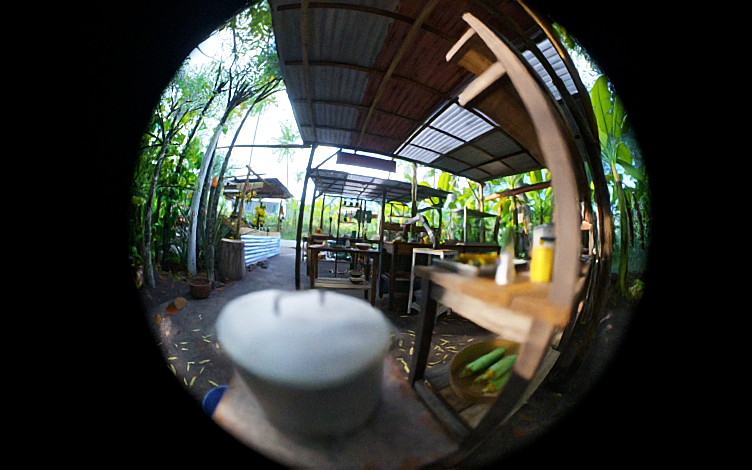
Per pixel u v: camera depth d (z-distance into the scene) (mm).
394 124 1898
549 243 445
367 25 510
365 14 412
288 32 420
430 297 520
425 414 184
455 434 181
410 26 514
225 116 1434
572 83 354
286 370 95
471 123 1569
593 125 243
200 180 1275
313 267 1645
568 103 402
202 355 297
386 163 2607
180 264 1093
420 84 1102
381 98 1394
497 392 299
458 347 1044
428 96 1283
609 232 291
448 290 437
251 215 13495
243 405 87
